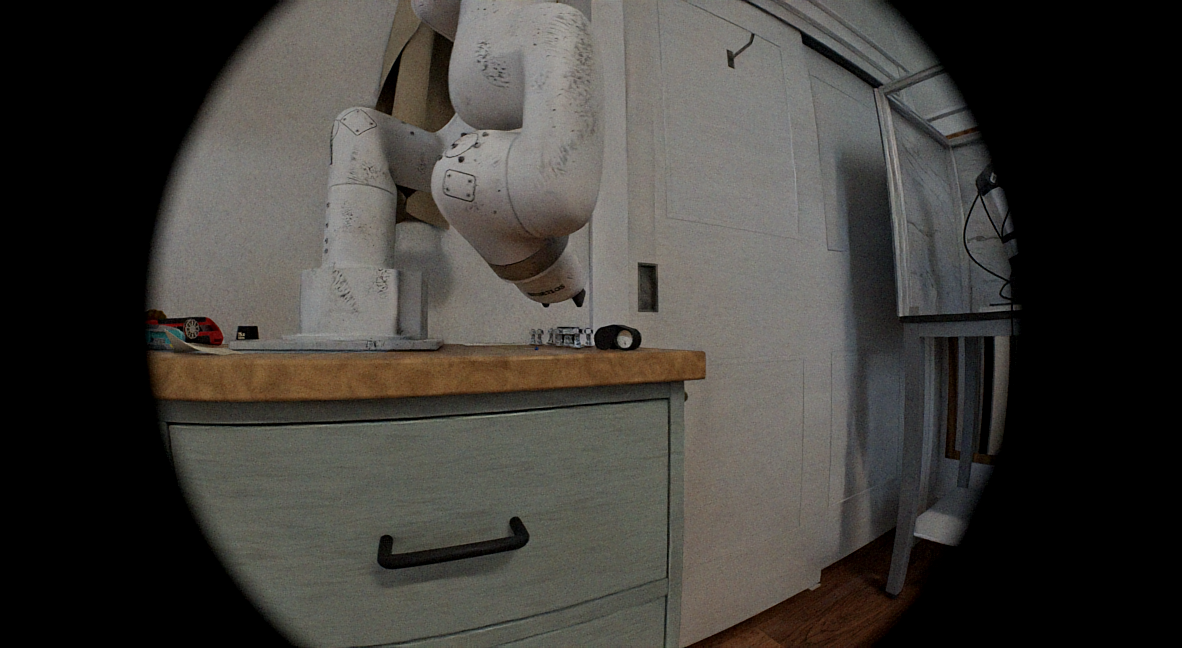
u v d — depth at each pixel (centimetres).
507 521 30.3
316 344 33.7
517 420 31.1
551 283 34.0
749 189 108.0
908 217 114.0
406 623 26.6
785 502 109.3
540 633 30.9
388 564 23.4
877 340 139.9
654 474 36.1
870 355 137.4
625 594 34.4
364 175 40.8
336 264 39.7
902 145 116.4
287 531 23.9
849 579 116.3
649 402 36.3
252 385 22.1
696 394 96.8
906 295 105.5
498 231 27.3
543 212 24.6
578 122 24.0
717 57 106.2
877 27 151.4
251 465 23.3
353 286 38.0
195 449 21.7
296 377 23.3
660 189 95.1
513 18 24.3
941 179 130.8
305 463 24.8
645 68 95.3
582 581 32.7
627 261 85.3
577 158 24.1
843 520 128.3
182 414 21.5
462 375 27.6
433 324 70.2
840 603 104.5
